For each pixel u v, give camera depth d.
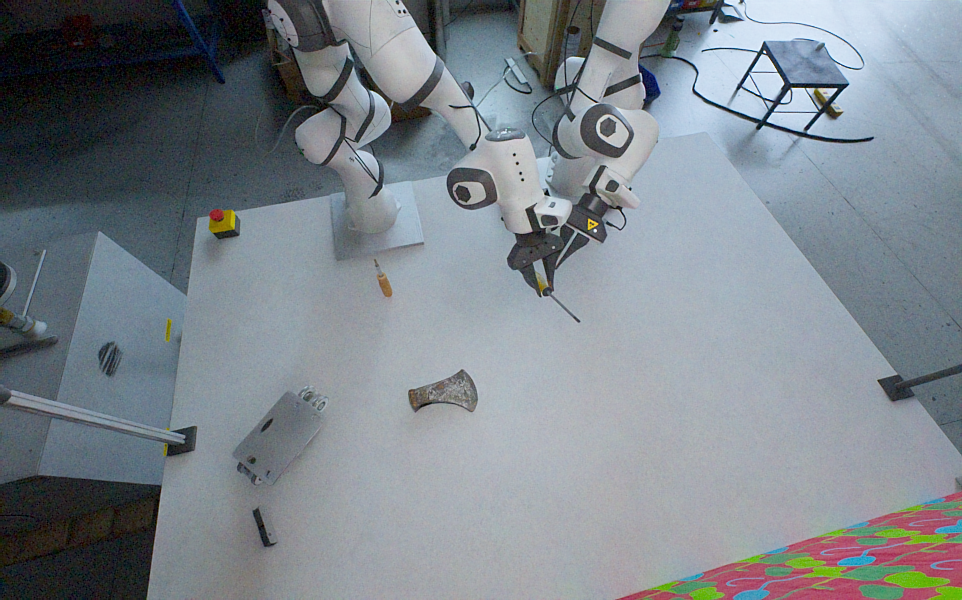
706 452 0.939
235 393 1.006
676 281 1.172
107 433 1.252
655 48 3.231
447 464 0.925
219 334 1.085
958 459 0.932
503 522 0.867
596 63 0.795
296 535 0.855
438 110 0.747
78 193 2.440
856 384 1.020
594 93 0.823
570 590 0.808
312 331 1.090
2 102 2.873
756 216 1.295
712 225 1.276
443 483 0.905
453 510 0.878
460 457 0.932
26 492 1.114
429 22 2.845
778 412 0.985
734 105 2.873
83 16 2.890
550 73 2.892
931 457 0.934
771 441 0.951
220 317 1.111
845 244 2.260
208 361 1.047
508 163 0.656
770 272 1.188
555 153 1.331
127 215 2.355
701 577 0.792
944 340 1.971
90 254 1.360
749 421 0.974
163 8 3.084
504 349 1.066
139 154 2.610
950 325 2.011
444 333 1.088
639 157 0.771
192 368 1.038
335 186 2.473
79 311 1.255
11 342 1.200
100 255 1.391
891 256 2.220
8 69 2.766
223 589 0.808
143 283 1.573
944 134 2.723
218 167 2.553
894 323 2.016
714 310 1.125
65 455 1.104
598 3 2.578
